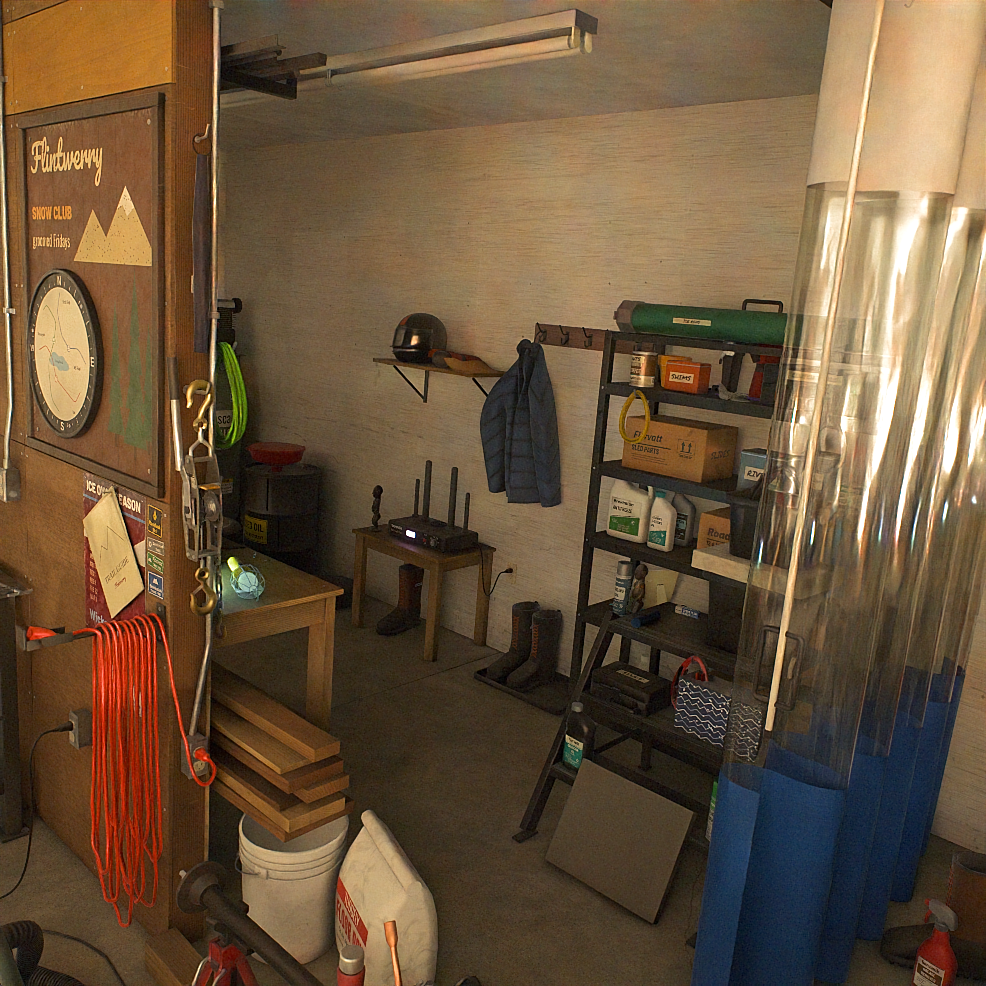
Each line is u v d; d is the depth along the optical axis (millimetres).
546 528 4623
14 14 2585
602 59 3243
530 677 4423
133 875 2512
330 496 5836
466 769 3660
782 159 3593
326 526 5898
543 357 4406
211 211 2171
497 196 4620
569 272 4360
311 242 5701
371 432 5491
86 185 2368
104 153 2282
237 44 2118
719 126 3760
